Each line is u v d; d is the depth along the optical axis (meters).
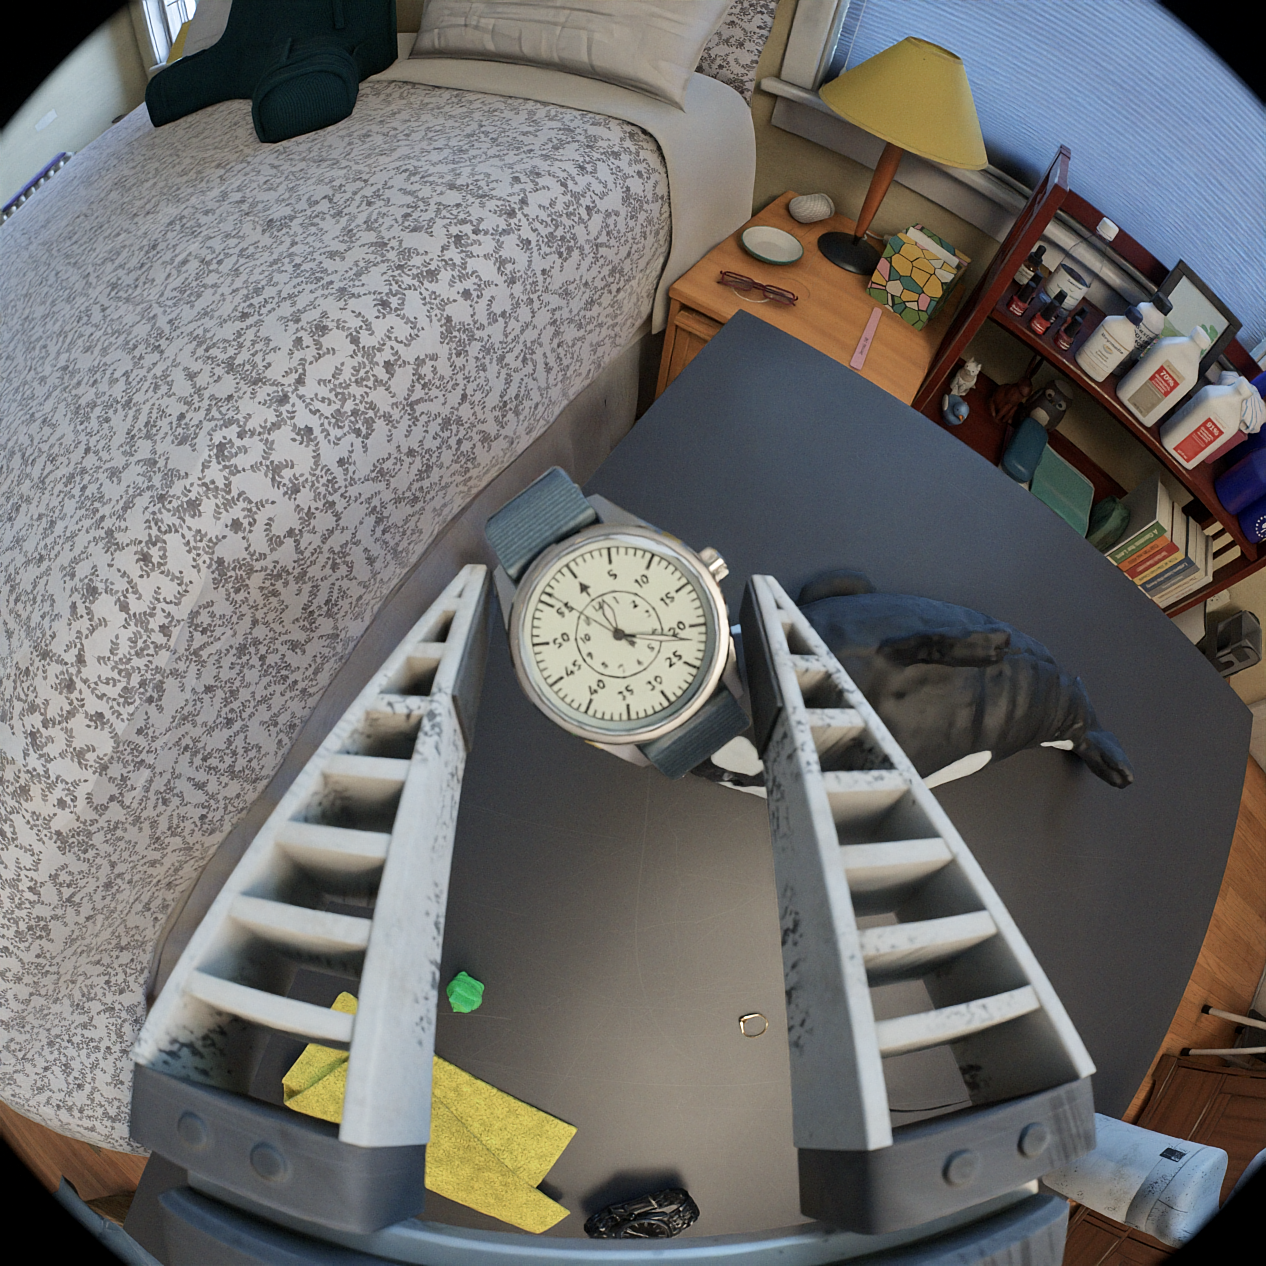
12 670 0.348
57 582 0.378
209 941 0.057
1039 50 0.469
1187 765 0.462
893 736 0.370
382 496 0.611
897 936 0.067
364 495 0.582
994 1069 0.064
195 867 0.602
